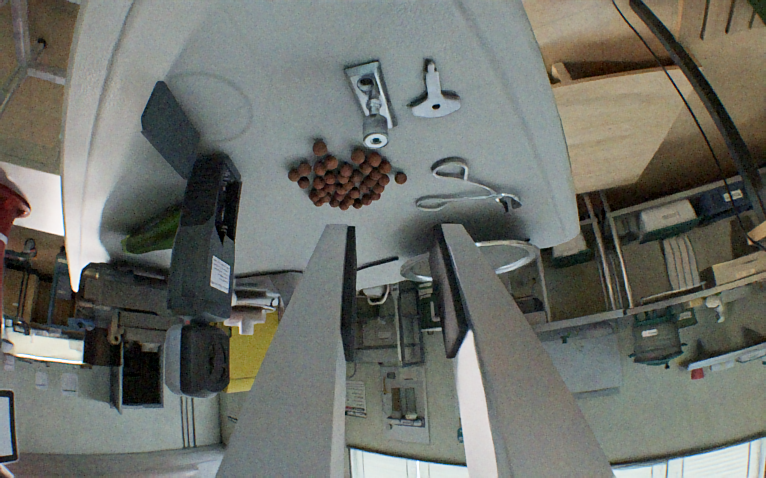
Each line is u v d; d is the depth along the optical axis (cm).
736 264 109.8
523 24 11.6
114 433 348.0
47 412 267.9
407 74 14.9
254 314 74.2
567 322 174.1
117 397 335.5
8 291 237.8
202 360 15.0
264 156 21.0
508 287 232.8
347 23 11.7
